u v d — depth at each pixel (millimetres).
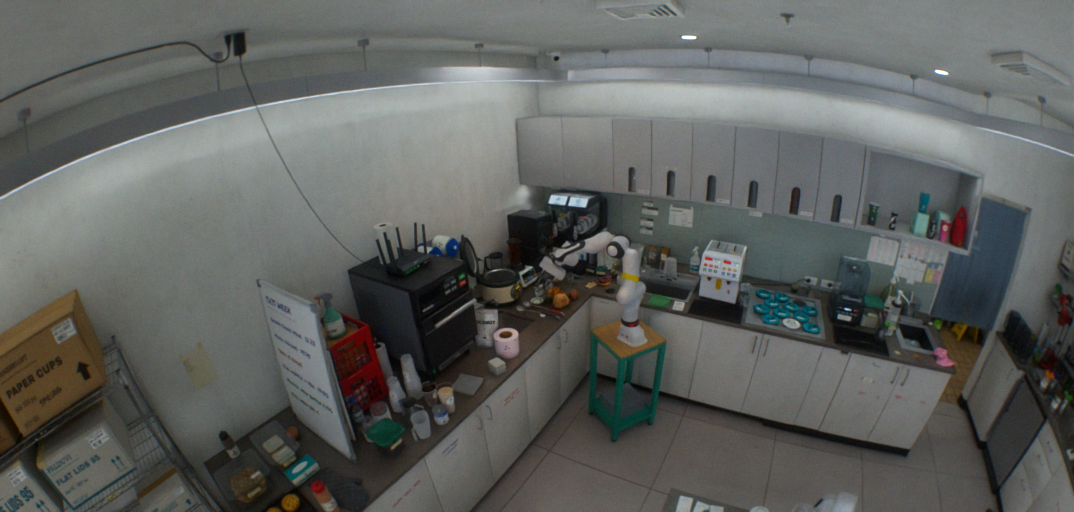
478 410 2199
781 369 2542
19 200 705
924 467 1883
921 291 2312
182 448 1529
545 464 2770
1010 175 1448
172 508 1199
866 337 2215
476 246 3415
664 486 2462
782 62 2434
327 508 1414
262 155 1762
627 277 2541
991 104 1388
